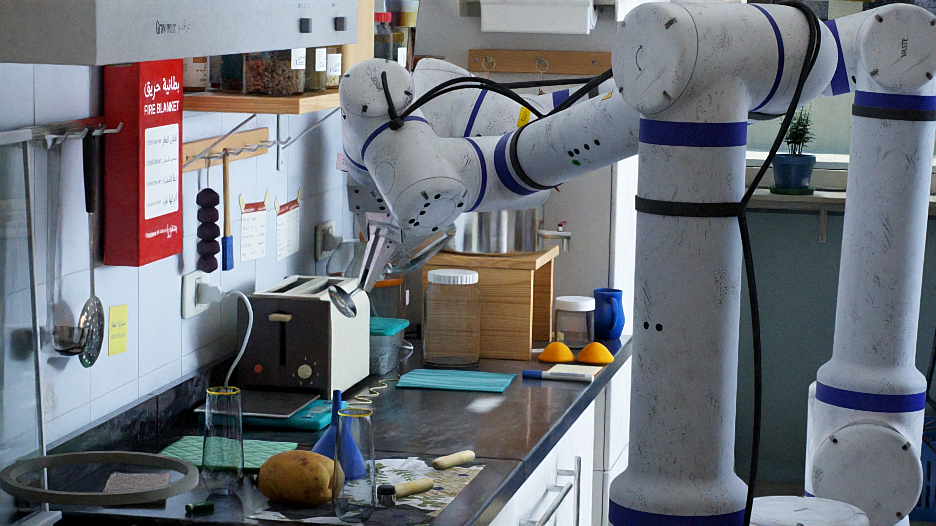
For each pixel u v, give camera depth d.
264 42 2.406
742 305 7.193
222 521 2.932
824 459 3.087
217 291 3.653
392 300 4.572
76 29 1.924
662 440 2.354
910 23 3.008
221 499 3.055
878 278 3.072
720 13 2.321
